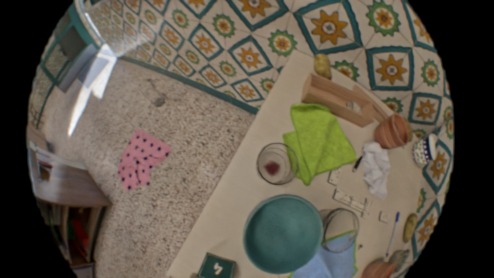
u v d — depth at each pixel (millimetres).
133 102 1186
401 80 296
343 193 250
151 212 873
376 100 346
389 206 237
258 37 516
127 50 1127
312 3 299
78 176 736
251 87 846
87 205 593
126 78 1301
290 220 232
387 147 255
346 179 267
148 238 802
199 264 210
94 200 702
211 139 1070
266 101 328
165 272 714
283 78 354
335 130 296
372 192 240
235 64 730
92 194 737
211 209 249
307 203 187
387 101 406
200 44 699
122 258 704
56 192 363
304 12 339
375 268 147
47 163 369
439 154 194
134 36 851
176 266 205
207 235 231
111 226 796
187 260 211
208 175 980
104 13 621
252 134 300
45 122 1133
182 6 493
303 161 276
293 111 315
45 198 207
